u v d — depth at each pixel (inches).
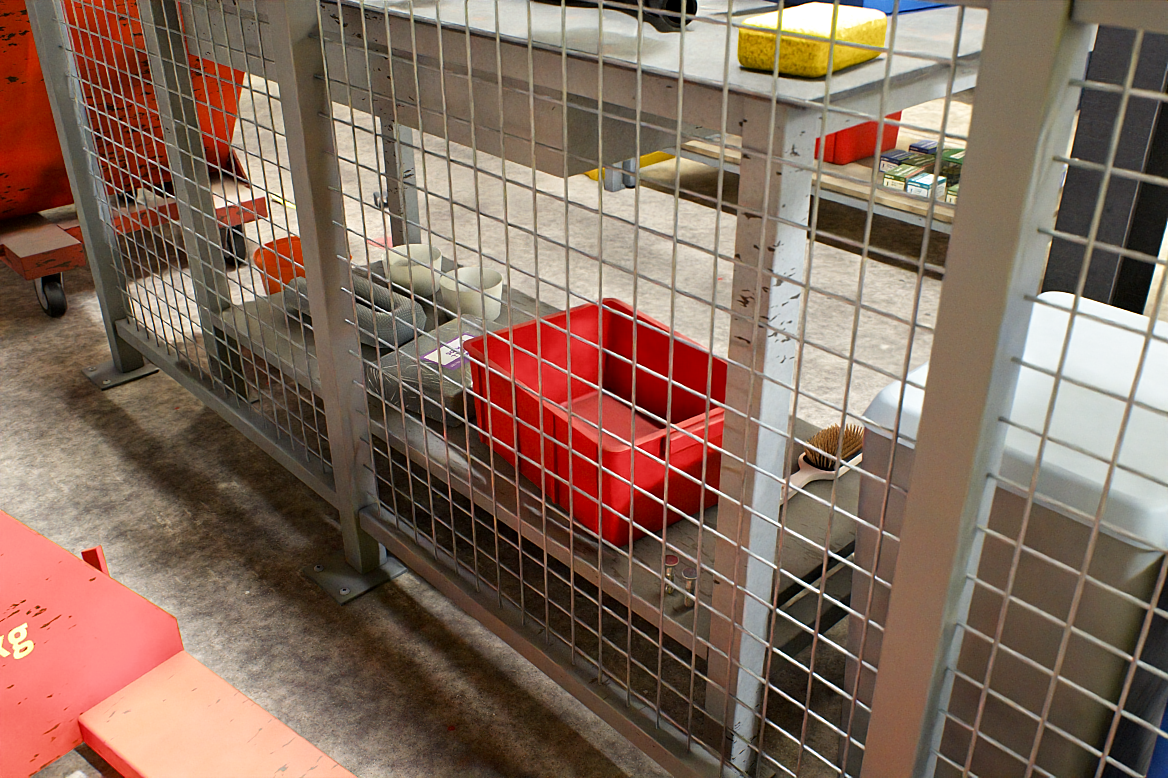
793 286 41.29
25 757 52.49
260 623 65.24
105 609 53.67
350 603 66.80
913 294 107.50
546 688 60.30
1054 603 38.95
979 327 29.80
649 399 69.04
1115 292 100.85
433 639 63.88
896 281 110.41
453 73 45.50
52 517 75.06
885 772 38.68
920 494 33.28
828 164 119.63
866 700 48.45
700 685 60.42
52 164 100.08
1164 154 93.60
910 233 122.46
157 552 71.47
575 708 58.96
